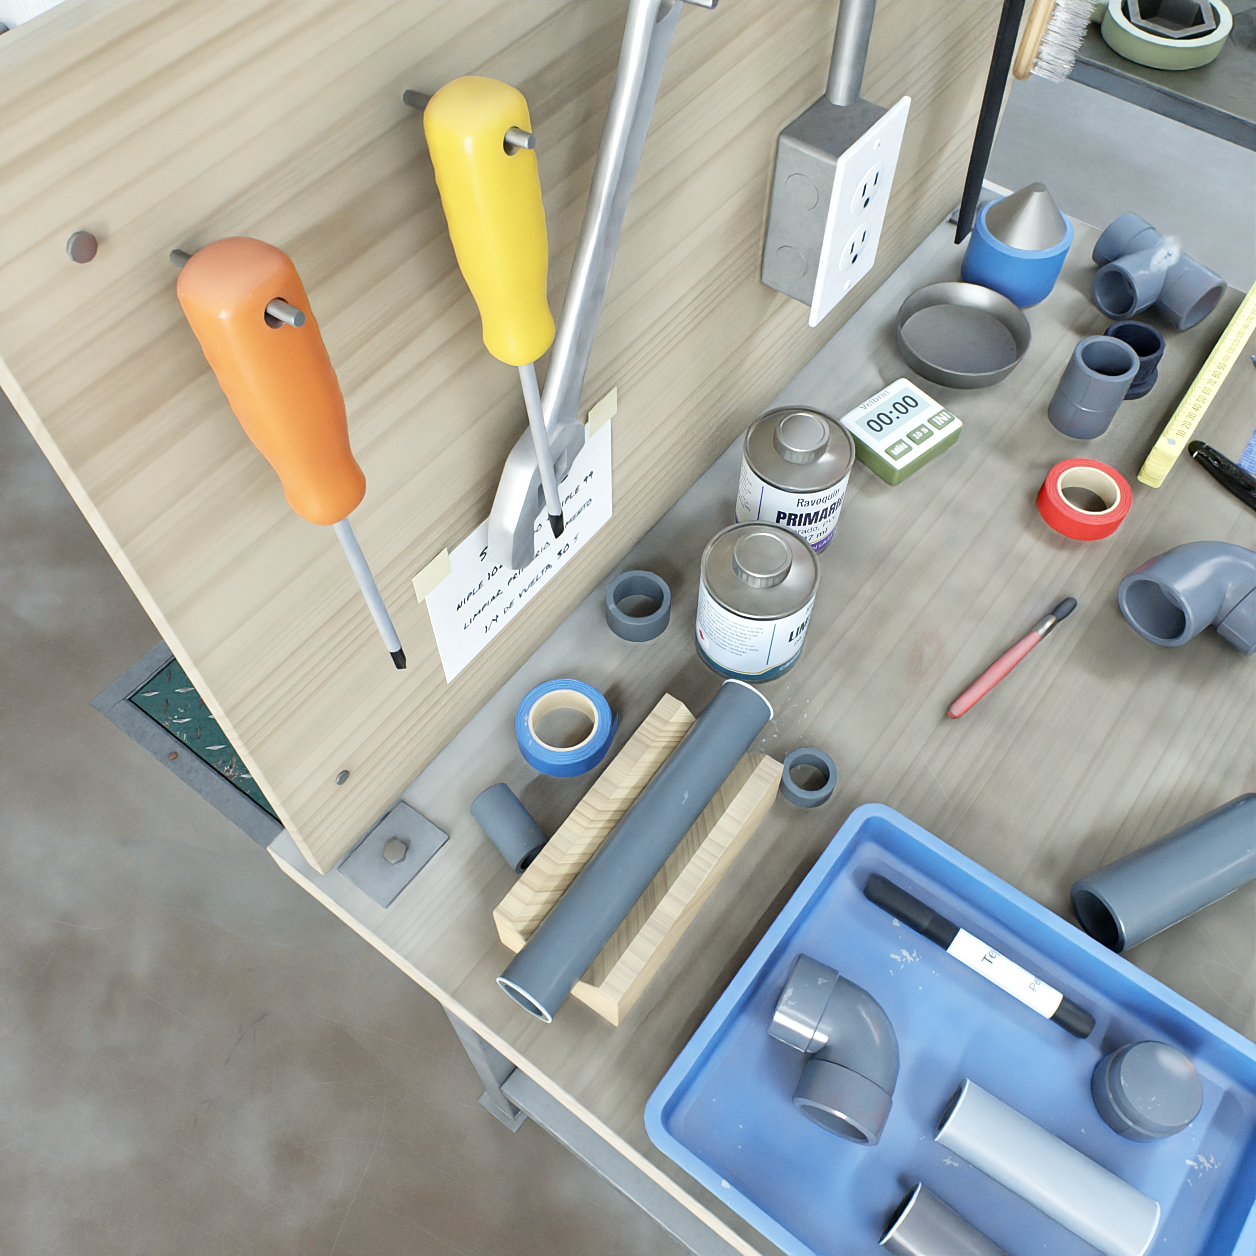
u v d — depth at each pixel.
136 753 1.638
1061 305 0.906
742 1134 0.579
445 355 0.478
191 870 1.545
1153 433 0.834
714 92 0.543
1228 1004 0.618
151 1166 1.351
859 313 0.901
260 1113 1.382
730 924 0.641
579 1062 0.601
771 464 0.719
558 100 0.450
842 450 0.726
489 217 0.379
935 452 0.810
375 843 0.662
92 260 0.318
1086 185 2.315
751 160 0.611
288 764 0.550
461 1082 1.401
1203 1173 0.570
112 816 1.586
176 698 1.686
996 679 0.714
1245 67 1.060
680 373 0.682
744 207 0.634
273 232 0.366
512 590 0.648
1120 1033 0.606
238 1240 1.310
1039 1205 0.544
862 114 0.624
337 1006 1.450
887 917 0.639
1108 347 0.805
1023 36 0.787
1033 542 0.782
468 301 0.471
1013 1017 0.610
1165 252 0.873
